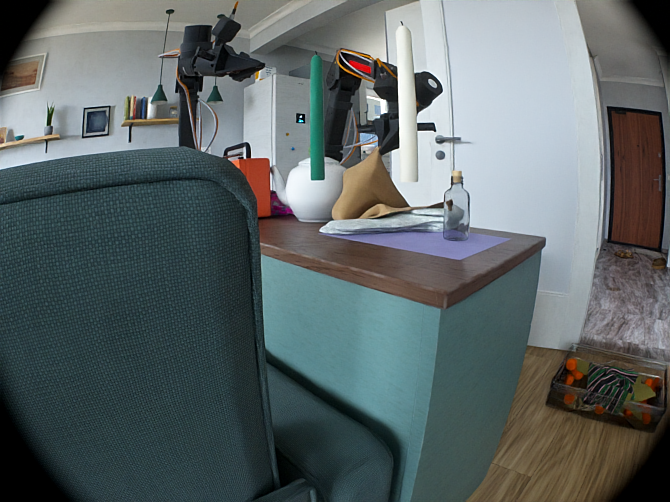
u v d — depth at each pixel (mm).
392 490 372
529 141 1437
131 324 135
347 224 550
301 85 3229
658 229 3328
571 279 1409
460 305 318
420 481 350
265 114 3206
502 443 928
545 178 1427
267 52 3524
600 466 654
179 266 149
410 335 323
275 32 3066
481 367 395
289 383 423
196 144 865
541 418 1007
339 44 4039
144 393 143
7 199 88
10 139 1829
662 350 1164
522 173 1489
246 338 192
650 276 2388
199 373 165
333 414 358
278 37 3082
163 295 145
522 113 1426
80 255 114
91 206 119
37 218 100
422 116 2187
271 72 3409
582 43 1126
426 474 356
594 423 876
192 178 155
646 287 2127
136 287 135
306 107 3314
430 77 660
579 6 1948
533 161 1446
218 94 2978
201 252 156
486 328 380
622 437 733
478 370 389
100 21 2140
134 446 138
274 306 505
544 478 708
